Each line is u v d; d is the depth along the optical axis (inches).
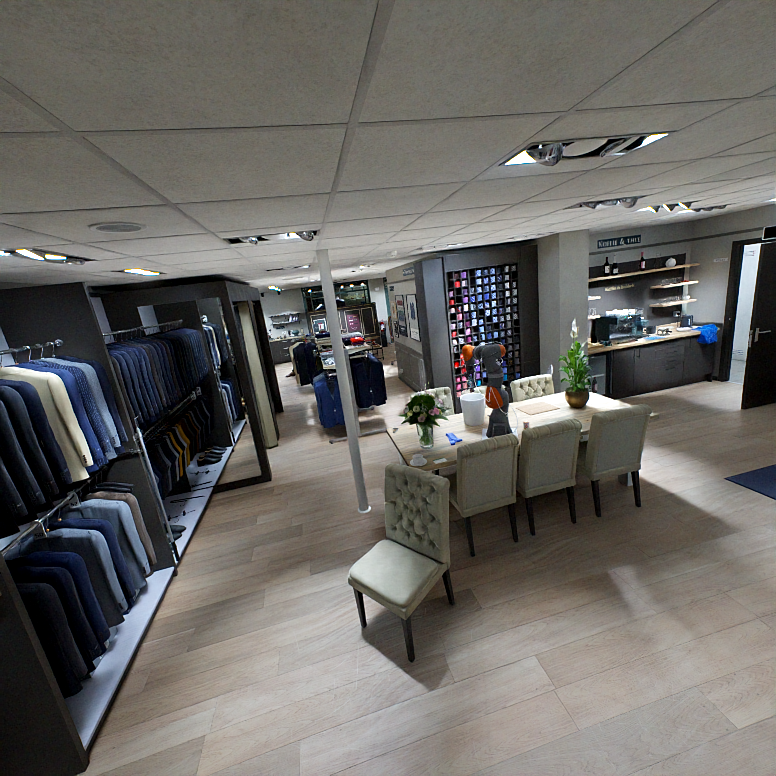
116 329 158.20
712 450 163.38
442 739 73.89
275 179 48.35
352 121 34.75
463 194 71.35
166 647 102.31
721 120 50.54
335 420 225.34
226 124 32.50
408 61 26.91
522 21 24.50
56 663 79.29
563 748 70.42
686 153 65.20
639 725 72.51
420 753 72.24
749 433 173.85
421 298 203.92
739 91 41.72
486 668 85.54
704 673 79.85
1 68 23.00
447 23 23.63
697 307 248.74
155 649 102.23
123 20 20.33
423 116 35.87
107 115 29.08
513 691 80.41
